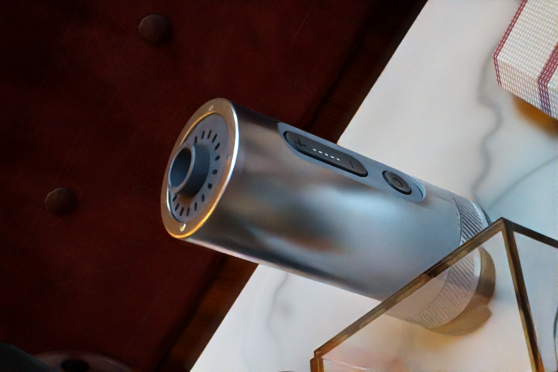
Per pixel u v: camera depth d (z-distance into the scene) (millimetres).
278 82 814
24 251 816
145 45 755
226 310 1008
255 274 483
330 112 921
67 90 753
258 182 290
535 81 336
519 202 358
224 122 298
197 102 798
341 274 321
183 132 316
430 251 329
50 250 824
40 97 748
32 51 726
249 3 767
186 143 301
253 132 292
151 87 776
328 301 430
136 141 797
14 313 846
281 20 785
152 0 738
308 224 303
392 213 319
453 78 407
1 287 827
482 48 398
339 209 307
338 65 829
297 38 798
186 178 295
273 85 814
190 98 794
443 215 334
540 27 340
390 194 321
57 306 858
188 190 297
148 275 874
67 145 778
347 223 309
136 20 742
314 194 301
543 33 338
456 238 335
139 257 860
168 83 779
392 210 319
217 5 758
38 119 757
